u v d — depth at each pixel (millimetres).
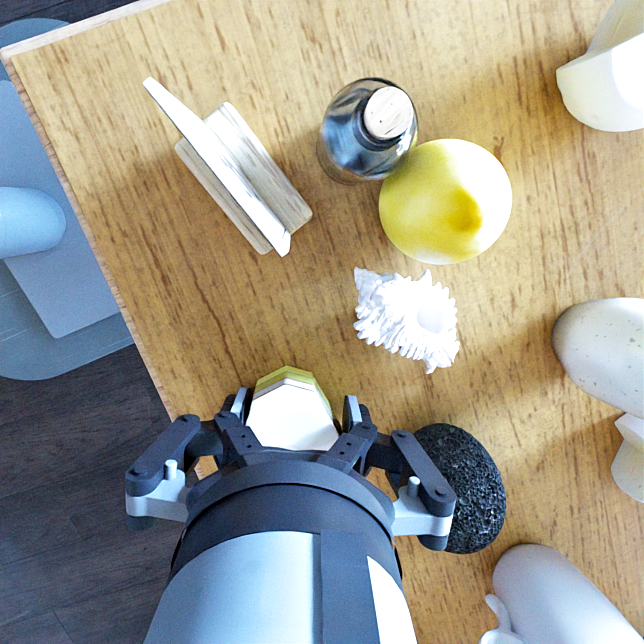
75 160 235
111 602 1242
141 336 264
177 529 1182
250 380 274
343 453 196
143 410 1080
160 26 219
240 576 104
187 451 221
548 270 262
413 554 318
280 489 135
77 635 1269
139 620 1264
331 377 276
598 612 252
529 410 288
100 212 243
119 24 218
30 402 1062
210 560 113
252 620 92
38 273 674
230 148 212
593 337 228
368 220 250
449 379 280
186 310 260
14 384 1048
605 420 293
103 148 234
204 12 218
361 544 113
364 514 138
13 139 621
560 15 225
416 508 181
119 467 1122
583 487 307
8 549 1177
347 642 88
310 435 249
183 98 229
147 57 223
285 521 121
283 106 232
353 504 138
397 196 194
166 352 267
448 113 236
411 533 178
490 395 284
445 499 177
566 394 286
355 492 143
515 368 280
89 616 1252
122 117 230
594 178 248
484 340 273
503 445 295
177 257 251
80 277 678
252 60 225
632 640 238
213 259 253
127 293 256
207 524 131
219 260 253
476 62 229
